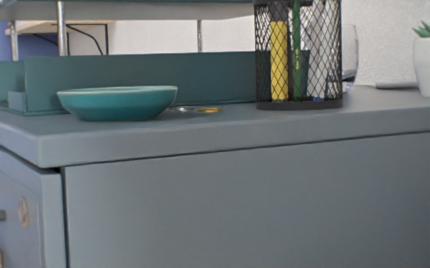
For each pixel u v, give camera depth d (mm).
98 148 462
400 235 582
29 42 2945
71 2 647
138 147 474
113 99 516
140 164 476
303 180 535
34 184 469
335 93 642
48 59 633
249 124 511
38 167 485
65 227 465
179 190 490
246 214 515
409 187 583
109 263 471
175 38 1832
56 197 454
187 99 697
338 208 552
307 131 533
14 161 536
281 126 523
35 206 472
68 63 642
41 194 450
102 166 464
